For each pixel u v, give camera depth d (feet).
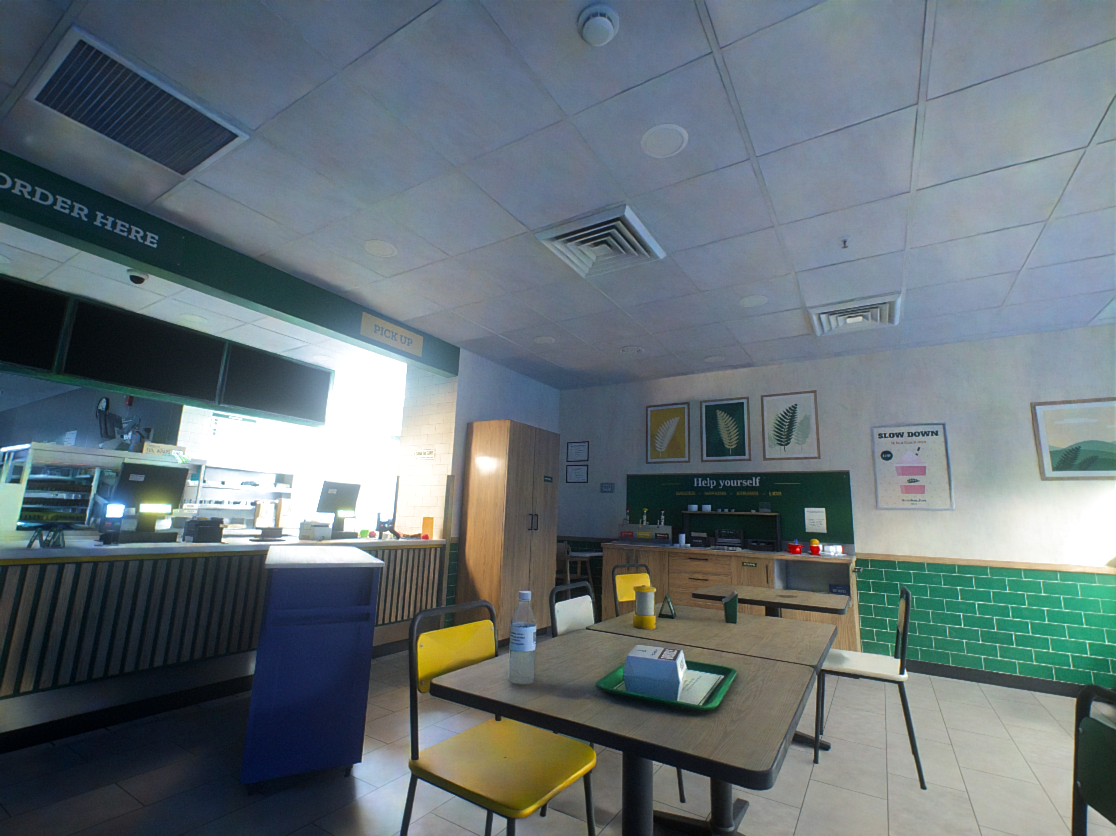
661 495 18.081
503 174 7.954
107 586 8.604
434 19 5.503
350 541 12.528
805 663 4.793
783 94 6.303
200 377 15.324
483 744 5.035
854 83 6.114
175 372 14.782
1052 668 12.213
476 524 15.293
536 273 11.142
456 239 9.879
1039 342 13.398
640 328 14.116
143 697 8.902
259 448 19.687
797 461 15.986
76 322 13.008
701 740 3.015
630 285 11.556
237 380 16.214
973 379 13.998
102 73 6.296
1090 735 3.329
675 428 18.295
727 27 5.479
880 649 14.030
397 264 10.957
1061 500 12.654
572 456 20.387
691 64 5.923
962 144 7.018
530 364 17.799
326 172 8.055
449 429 15.878
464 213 9.018
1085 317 12.424
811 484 15.606
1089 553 12.237
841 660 8.725
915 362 14.781
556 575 18.084
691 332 14.281
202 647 9.674
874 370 15.298
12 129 7.370
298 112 6.858
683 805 6.814
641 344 15.392
